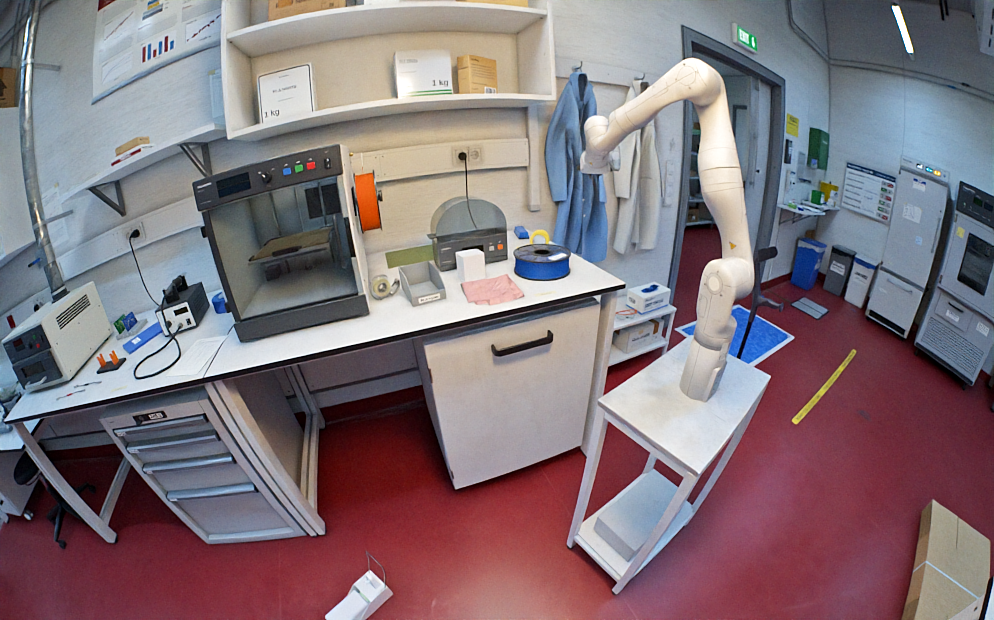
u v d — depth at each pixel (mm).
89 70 498
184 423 737
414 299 974
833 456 1163
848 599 522
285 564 985
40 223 496
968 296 936
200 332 902
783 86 1938
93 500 869
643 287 1995
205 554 913
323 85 1081
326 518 1218
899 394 1329
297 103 938
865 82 1736
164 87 780
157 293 1121
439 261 1192
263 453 875
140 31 575
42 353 474
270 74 850
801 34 1778
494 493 1368
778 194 2468
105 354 766
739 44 1613
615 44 1420
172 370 702
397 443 1637
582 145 1576
